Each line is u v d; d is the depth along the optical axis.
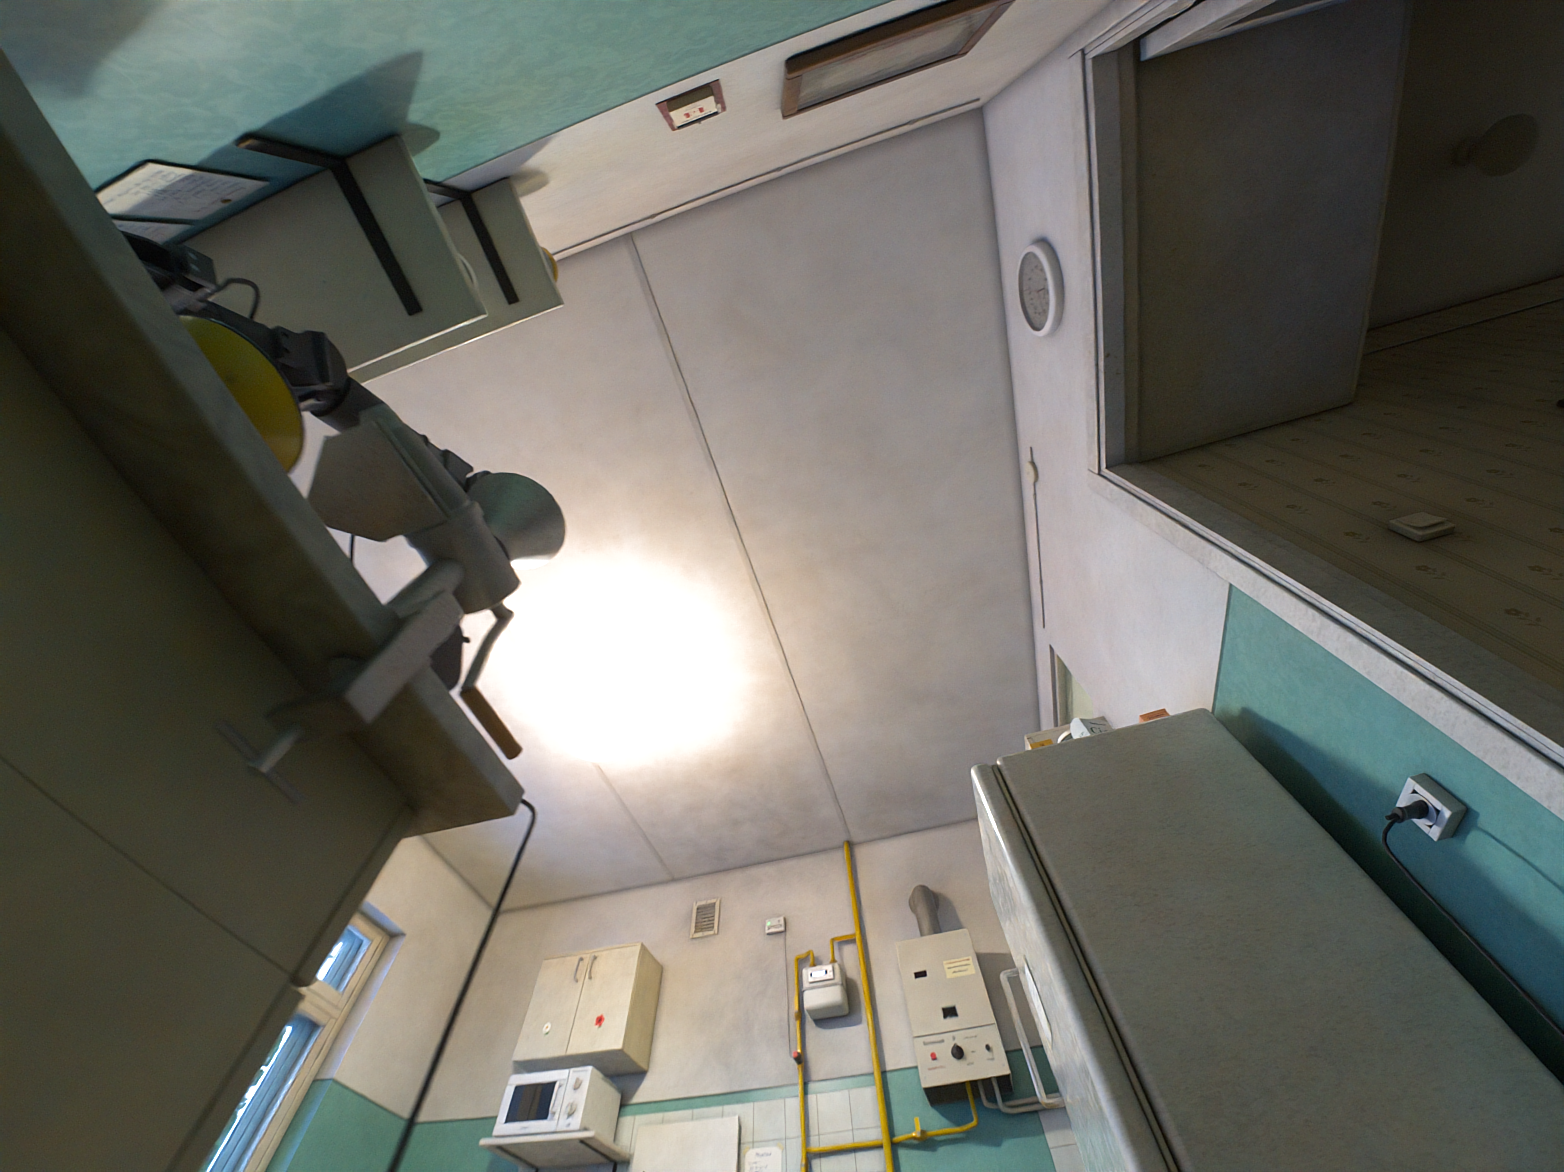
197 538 0.349
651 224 1.818
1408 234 1.834
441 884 3.418
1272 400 1.549
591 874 3.572
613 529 2.364
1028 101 1.409
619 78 0.673
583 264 1.872
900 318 1.974
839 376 2.071
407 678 0.393
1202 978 0.841
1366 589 0.927
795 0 0.622
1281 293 1.409
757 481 2.269
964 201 1.797
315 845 0.386
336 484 0.493
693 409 2.120
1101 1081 0.780
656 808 3.252
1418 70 1.601
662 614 2.580
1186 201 1.307
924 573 2.494
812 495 2.303
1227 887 0.937
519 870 3.547
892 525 2.376
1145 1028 0.813
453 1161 2.560
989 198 1.793
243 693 0.366
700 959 3.115
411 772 0.458
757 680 2.783
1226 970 0.839
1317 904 0.870
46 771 0.259
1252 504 1.302
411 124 0.596
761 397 2.105
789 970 2.924
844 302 1.946
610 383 2.069
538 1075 2.495
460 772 0.458
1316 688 0.993
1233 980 0.825
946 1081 2.144
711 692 2.817
